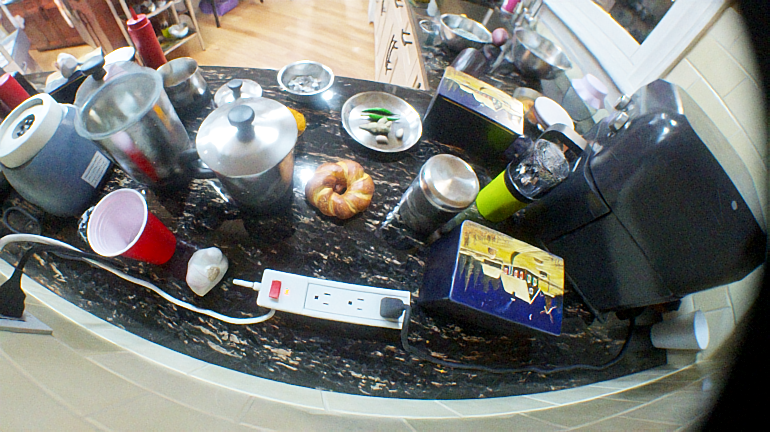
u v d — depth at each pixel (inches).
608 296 9.84
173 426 4.77
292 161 13.73
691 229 4.87
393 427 7.04
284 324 13.03
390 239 15.38
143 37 18.97
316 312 12.17
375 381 11.33
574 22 22.20
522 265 10.29
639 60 14.74
